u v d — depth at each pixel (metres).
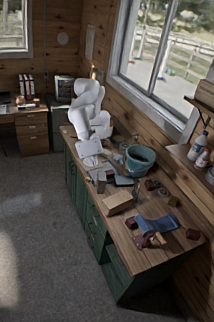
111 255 1.499
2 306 1.514
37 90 2.844
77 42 2.598
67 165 2.191
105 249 1.596
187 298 1.583
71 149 1.695
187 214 1.366
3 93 2.632
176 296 1.726
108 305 1.674
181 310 1.690
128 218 1.195
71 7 2.229
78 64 2.807
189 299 1.561
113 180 1.494
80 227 2.197
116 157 1.623
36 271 1.780
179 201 1.427
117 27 1.666
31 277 1.733
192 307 1.540
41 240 2.010
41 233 2.067
